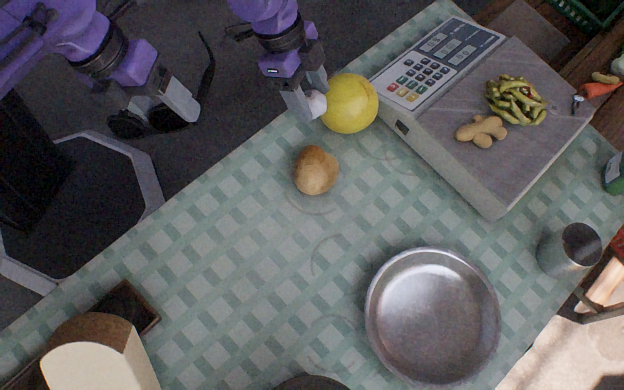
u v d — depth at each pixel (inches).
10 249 51.48
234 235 33.47
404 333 32.40
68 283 31.10
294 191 35.05
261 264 33.00
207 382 30.06
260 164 35.46
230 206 34.14
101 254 31.99
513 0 59.04
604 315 61.09
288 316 32.03
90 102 69.37
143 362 27.13
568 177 38.11
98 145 56.74
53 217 53.25
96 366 24.74
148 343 30.44
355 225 34.69
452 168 34.51
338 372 31.16
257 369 30.67
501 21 57.22
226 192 34.45
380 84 36.74
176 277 32.06
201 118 70.44
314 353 31.40
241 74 73.69
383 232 34.75
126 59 21.88
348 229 34.53
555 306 34.29
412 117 34.31
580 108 35.81
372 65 39.54
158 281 31.84
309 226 34.29
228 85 72.79
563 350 64.68
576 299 67.43
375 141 37.16
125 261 32.02
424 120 33.75
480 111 34.57
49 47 19.00
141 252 32.35
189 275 32.20
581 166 38.62
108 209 54.29
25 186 48.48
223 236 33.36
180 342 30.70
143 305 30.98
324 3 80.20
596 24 56.36
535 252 35.55
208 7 77.35
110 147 56.86
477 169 32.92
